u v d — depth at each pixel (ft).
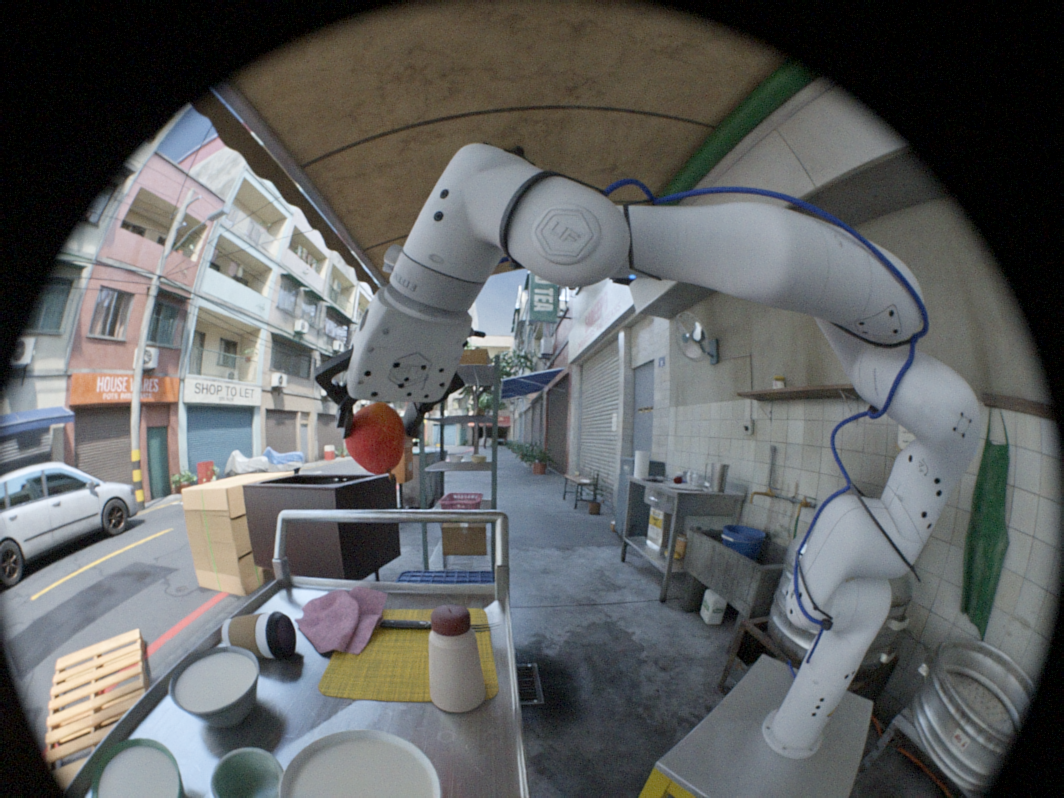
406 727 0.910
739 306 6.022
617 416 16.712
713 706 3.907
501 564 1.834
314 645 1.230
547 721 3.920
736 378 6.754
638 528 11.380
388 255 0.657
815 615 0.972
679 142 2.920
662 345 10.348
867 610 0.865
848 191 1.355
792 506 5.314
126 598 4.363
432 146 2.736
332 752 0.617
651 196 0.572
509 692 1.128
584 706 4.195
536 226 0.472
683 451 9.684
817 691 1.027
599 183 4.491
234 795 0.430
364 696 1.013
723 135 2.232
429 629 1.511
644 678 4.733
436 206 0.496
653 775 1.267
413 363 0.865
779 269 0.420
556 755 3.339
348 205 3.560
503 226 0.489
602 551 10.833
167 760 0.338
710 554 5.827
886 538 0.685
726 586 5.262
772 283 0.463
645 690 4.451
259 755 0.551
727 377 7.106
